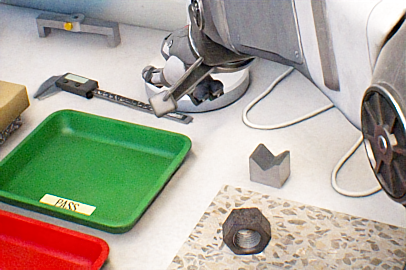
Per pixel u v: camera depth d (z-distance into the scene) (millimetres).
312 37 371
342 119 1104
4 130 1098
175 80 774
